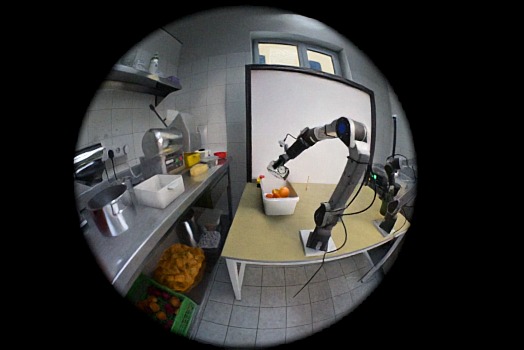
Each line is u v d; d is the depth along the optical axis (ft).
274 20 1.920
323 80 2.162
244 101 3.435
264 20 1.980
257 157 3.169
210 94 3.444
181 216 1.485
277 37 2.571
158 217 1.089
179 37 2.426
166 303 1.230
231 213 4.557
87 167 0.694
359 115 2.250
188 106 3.647
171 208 1.270
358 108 2.183
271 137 2.945
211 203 2.621
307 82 2.285
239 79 3.179
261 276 2.812
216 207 4.893
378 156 3.202
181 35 2.380
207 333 1.053
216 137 3.938
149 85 1.983
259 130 2.928
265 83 2.482
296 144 1.657
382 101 2.292
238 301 2.067
